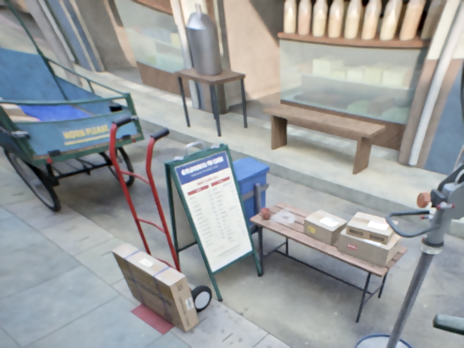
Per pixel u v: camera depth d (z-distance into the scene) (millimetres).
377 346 1603
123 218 3132
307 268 2589
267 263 2637
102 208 3269
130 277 2123
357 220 1862
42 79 3385
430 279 2484
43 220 3088
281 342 2045
